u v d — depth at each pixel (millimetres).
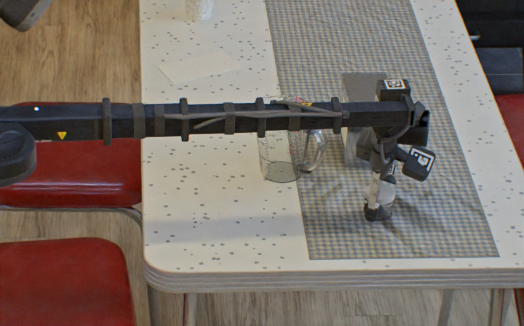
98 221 4131
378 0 3647
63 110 2450
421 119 2596
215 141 3080
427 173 2660
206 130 2478
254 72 3328
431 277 2749
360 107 2509
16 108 2450
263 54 3399
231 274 2712
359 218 2864
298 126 2494
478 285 2767
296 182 2961
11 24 2440
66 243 3215
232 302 3851
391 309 3851
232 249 2767
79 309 3023
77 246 3205
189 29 3488
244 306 3839
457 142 3109
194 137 3090
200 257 2743
